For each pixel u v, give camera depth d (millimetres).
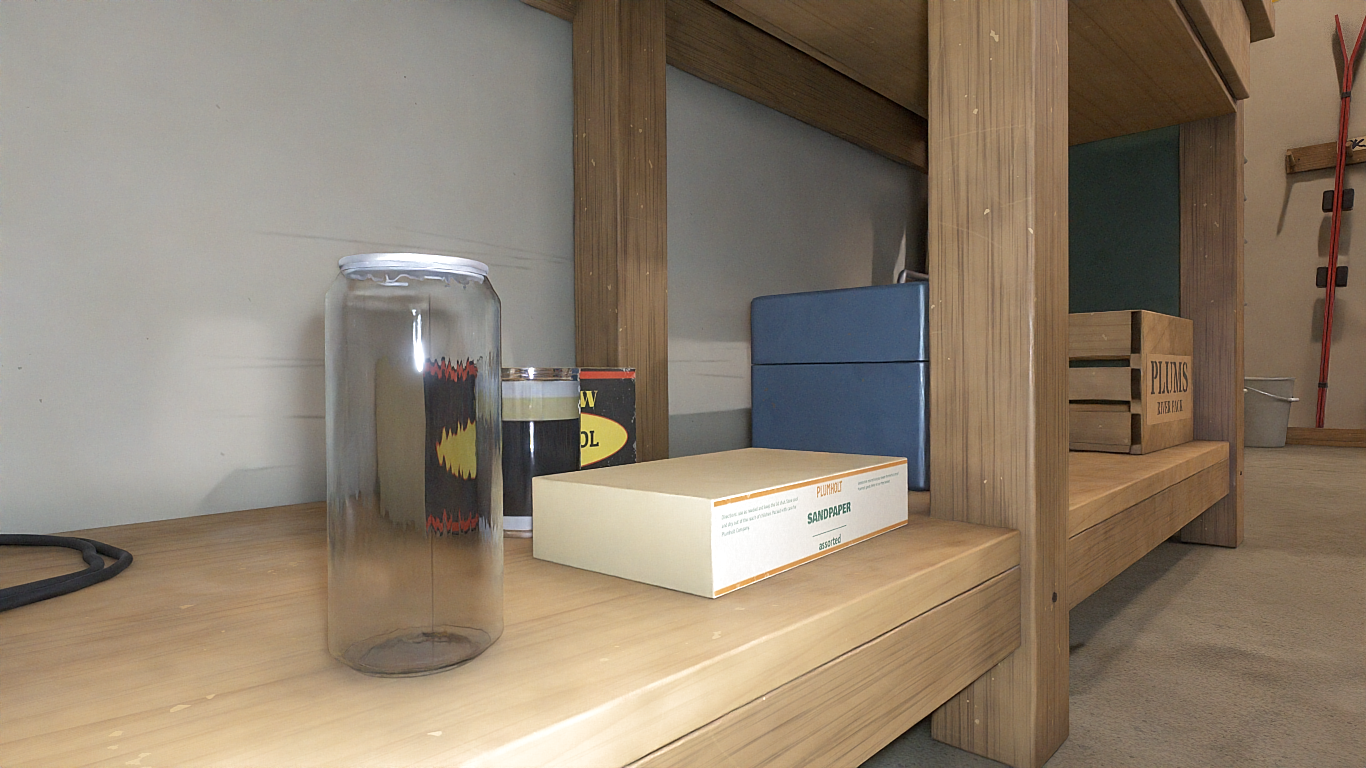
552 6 853
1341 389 3062
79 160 583
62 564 453
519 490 517
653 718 269
